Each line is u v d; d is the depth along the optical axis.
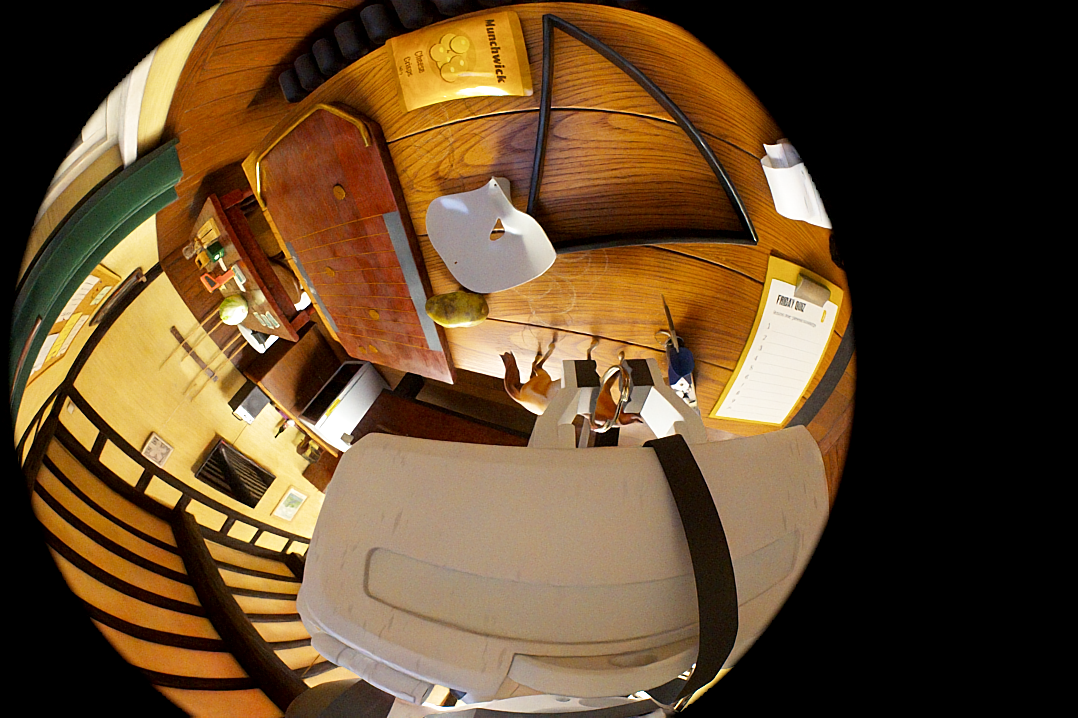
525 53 0.101
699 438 0.051
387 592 0.051
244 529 2.385
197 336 1.790
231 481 2.171
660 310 0.248
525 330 0.407
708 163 0.088
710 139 0.066
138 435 1.279
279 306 1.003
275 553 2.793
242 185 1.089
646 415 0.081
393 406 1.952
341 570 0.056
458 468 0.071
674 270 0.203
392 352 0.628
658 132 0.106
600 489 0.052
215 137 0.339
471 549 0.054
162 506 1.422
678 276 0.204
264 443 2.644
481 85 0.147
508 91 0.146
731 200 0.092
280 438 2.842
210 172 0.557
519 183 0.241
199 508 1.855
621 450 0.058
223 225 0.651
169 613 0.488
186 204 0.677
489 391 1.903
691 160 0.103
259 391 2.153
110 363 0.990
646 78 0.057
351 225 0.383
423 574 0.054
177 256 1.408
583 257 0.268
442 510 0.064
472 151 0.234
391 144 0.264
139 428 1.294
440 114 0.208
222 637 0.692
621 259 0.240
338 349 2.750
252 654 0.647
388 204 0.322
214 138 0.341
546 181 0.223
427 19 0.109
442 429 1.703
